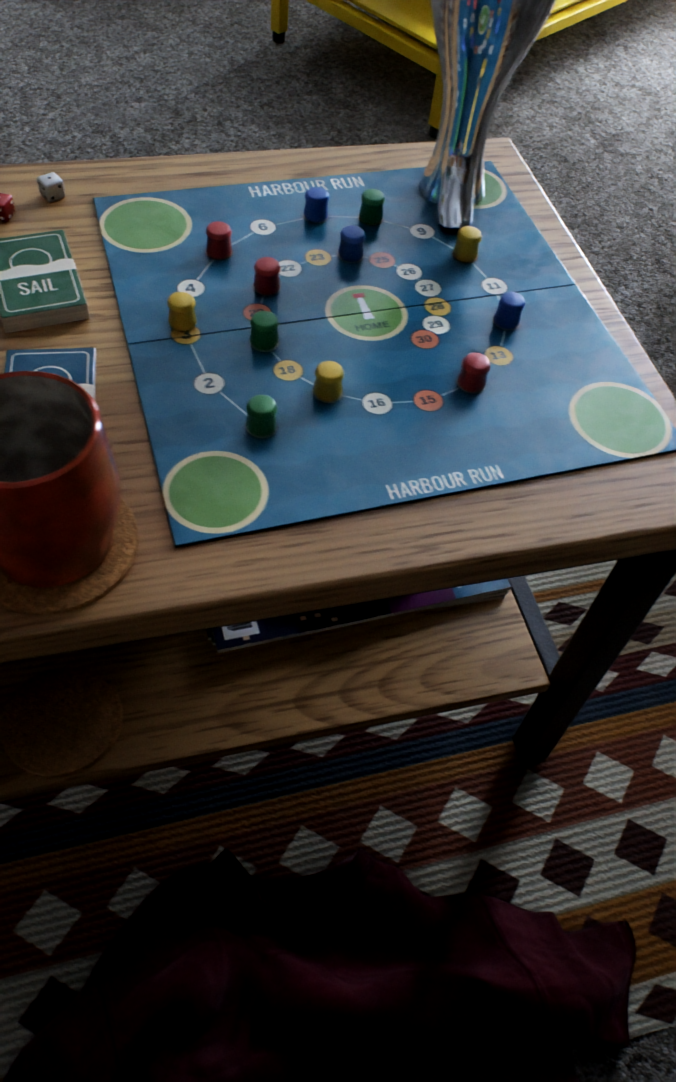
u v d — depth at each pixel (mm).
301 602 517
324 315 644
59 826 834
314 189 701
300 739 758
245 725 750
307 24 1855
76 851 822
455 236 716
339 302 654
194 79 1680
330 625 797
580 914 829
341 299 657
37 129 1532
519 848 861
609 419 606
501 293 678
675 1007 791
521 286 685
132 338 612
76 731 725
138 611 487
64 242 649
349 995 708
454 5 605
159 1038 700
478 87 653
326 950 773
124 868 817
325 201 698
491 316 660
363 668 792
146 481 542
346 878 794
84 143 1520
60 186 693
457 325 651
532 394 614
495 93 664
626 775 916
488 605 844
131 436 562
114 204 701
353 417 586
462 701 782
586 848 867
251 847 839
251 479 547
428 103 1705
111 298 638
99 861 819
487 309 665
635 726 950
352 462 562
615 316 678
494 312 663
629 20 2007
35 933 778
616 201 1561
